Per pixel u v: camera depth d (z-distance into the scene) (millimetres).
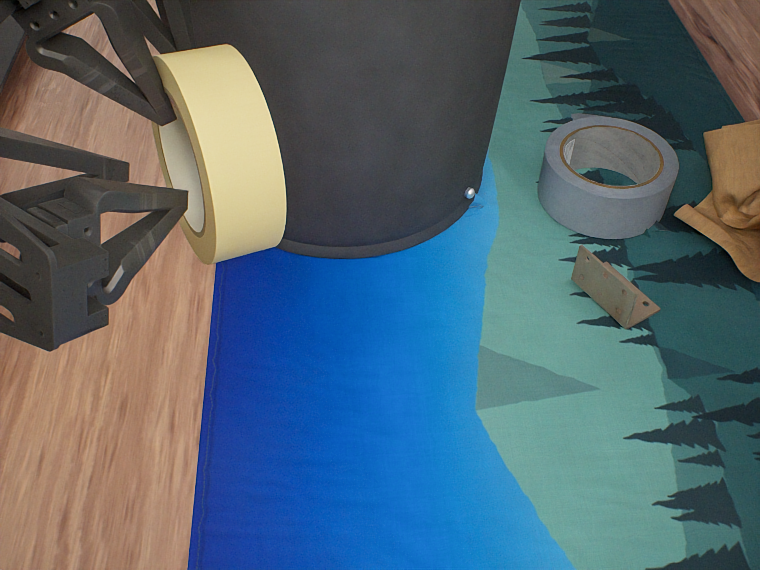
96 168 400
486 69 559
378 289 621
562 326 597
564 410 546
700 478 511
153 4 926
